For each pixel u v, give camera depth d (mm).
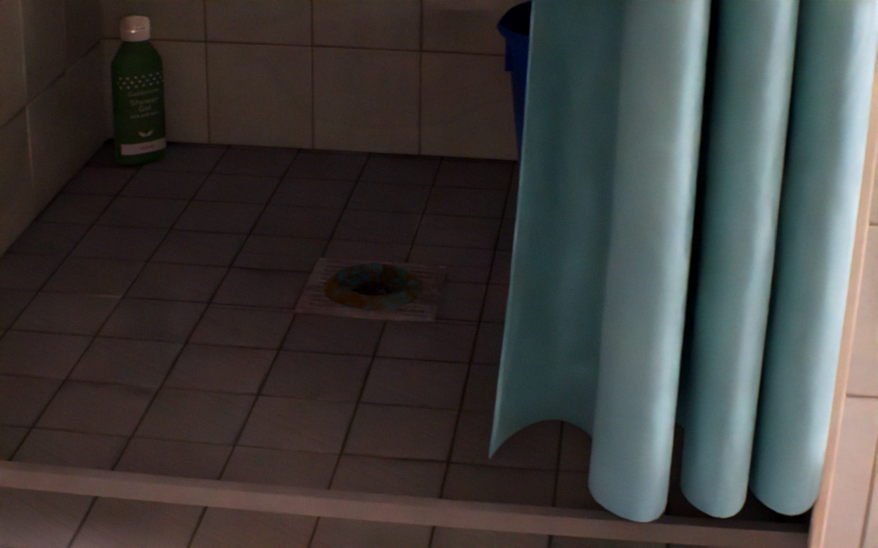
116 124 2215
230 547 1378
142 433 1555
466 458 1525
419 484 1480
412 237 2018
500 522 1416
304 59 2249
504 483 1484
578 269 1395
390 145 2285
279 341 1745
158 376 1664
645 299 1225
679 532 1401
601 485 1316
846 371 1309
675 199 1188
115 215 2068
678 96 1156
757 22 1143
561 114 1337
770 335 1286
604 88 1323
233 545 1381
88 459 1507
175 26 2251
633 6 1162
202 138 2314
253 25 2237
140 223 2045
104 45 2274
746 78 1164
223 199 2126
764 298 1240
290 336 1756
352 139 2288
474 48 2213
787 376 1271
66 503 1435
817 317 1238
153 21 2251
